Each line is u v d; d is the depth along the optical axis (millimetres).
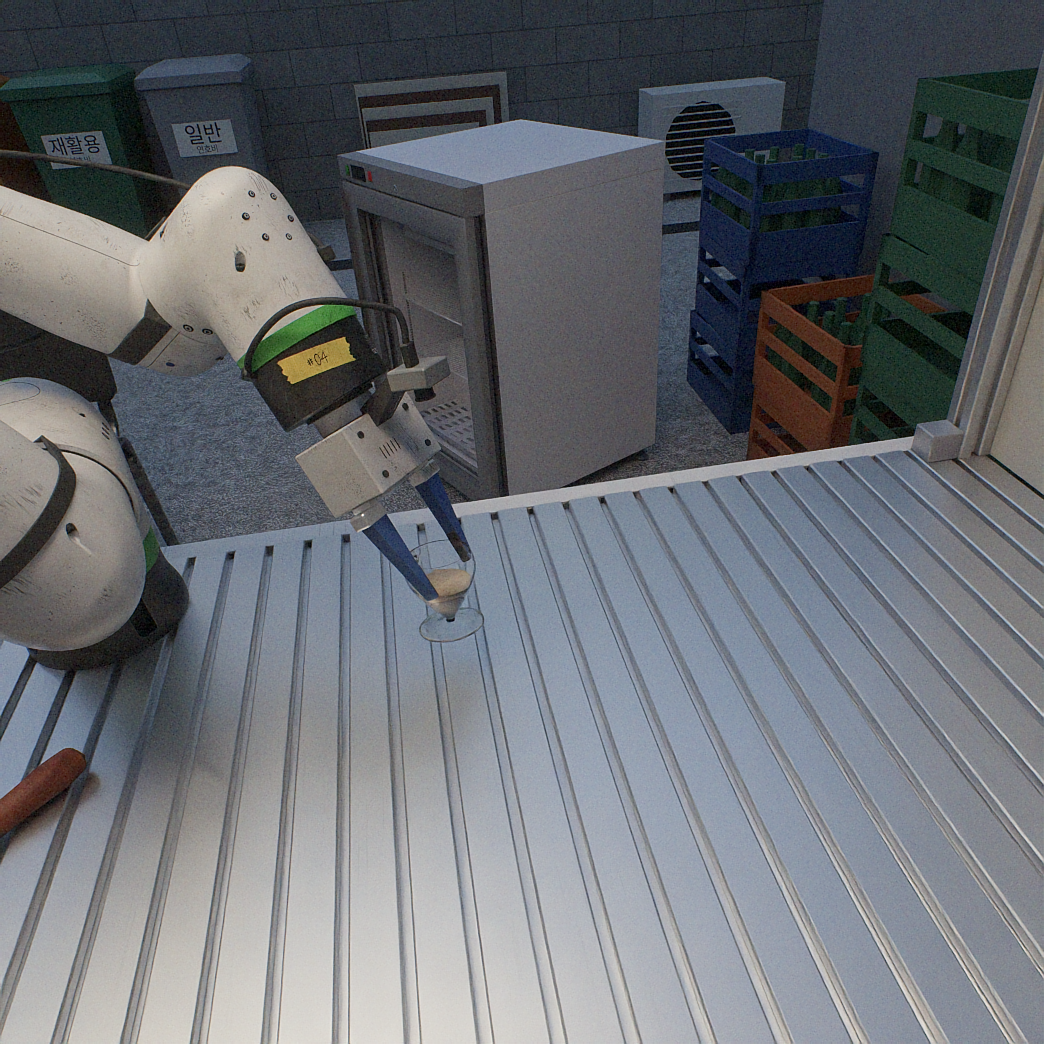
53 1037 513
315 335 627
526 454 2221
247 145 4419
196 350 700
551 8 4804
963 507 911
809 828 597
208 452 2775
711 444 2605
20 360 1837
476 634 808
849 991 504
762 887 562
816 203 2276
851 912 544
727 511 943
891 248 1613
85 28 4525
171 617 823
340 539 937
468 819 621
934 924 535
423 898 571
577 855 592
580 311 2120
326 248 653
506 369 2053
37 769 653
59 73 4201
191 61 4334
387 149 2194
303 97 4861
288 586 871
